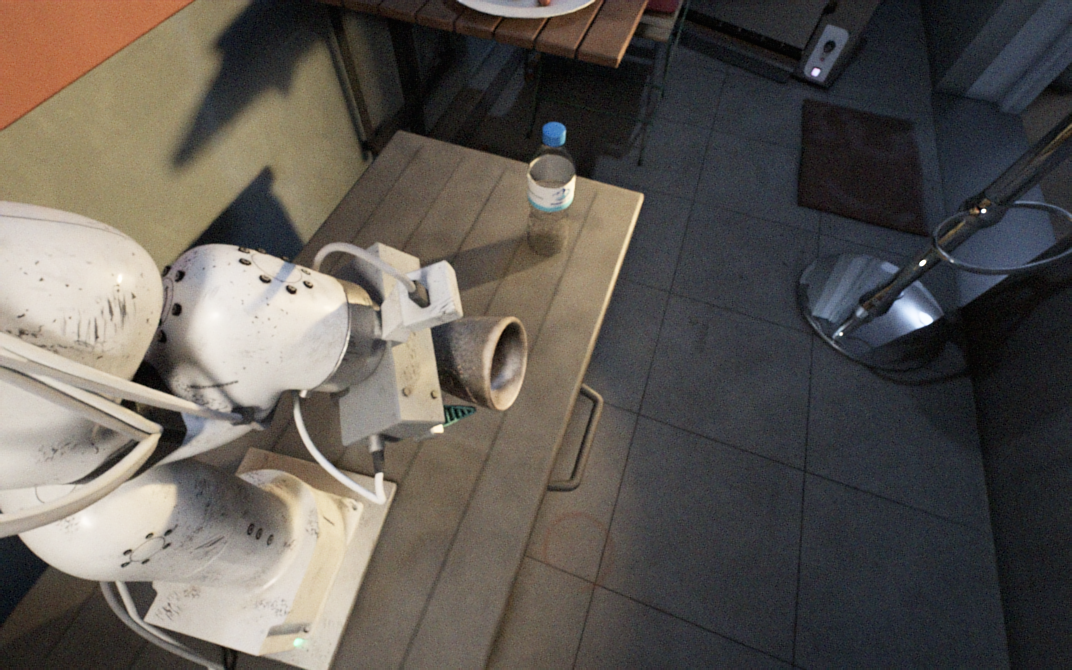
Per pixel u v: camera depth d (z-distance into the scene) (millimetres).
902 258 1451
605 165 1648
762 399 1203
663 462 1116
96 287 179
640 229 1496
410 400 320
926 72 1974
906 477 1107
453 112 1627
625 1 770
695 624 949
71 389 177
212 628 390
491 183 788
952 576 1001
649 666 913
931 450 1141
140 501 258
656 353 1267
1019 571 961
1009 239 1491
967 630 951
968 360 1269
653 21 1279
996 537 1033
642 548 1020
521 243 722
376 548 501
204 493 301
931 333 1292
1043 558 924
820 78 1866
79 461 209
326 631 453
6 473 187
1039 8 1612
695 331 1304
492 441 562
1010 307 1192
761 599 974
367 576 487
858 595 980
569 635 937
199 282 237
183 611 396
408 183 785
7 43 380
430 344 358
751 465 1116
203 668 446
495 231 734
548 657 918
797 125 1779
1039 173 905
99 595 475
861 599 976
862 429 1166
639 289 1375
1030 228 1517
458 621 468
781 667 915
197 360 243
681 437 1148
